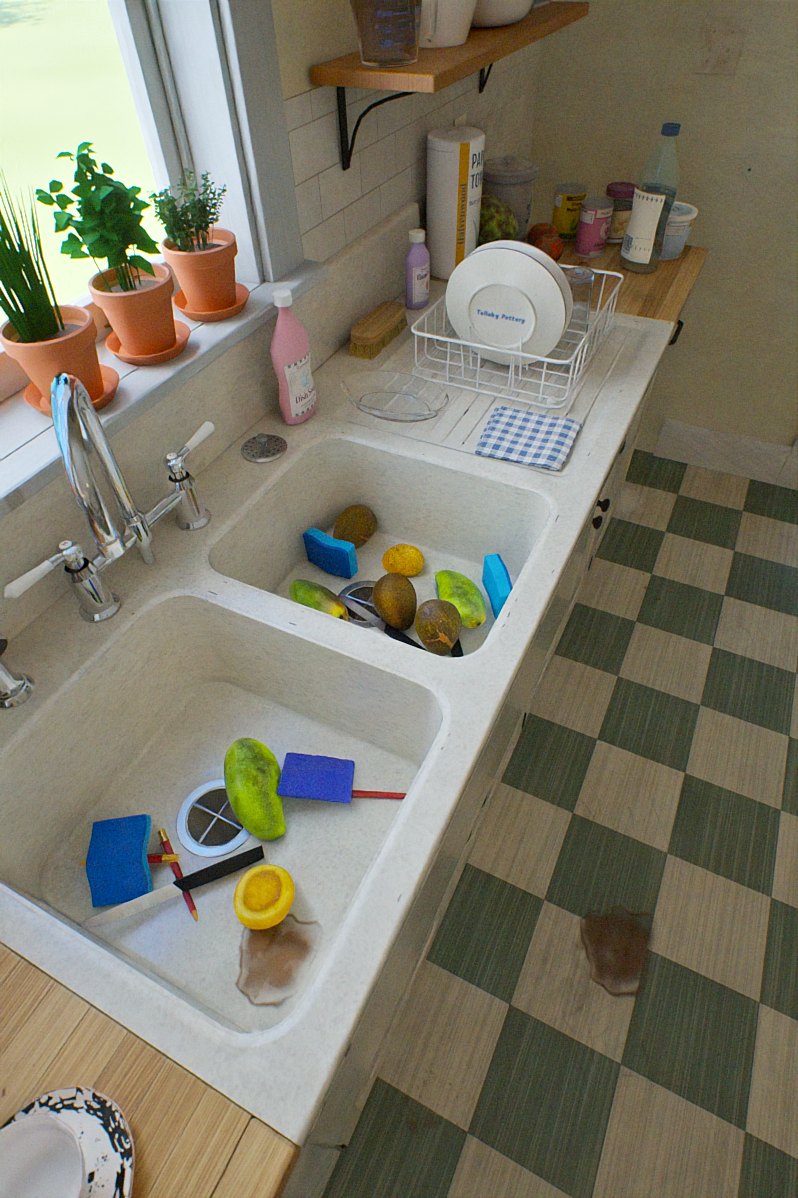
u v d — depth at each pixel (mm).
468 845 1399
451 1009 1332
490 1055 1278
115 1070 529
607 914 1445
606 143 1961
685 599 2064
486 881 1500
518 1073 1258
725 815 1590
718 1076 1247
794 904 1450
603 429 1121
